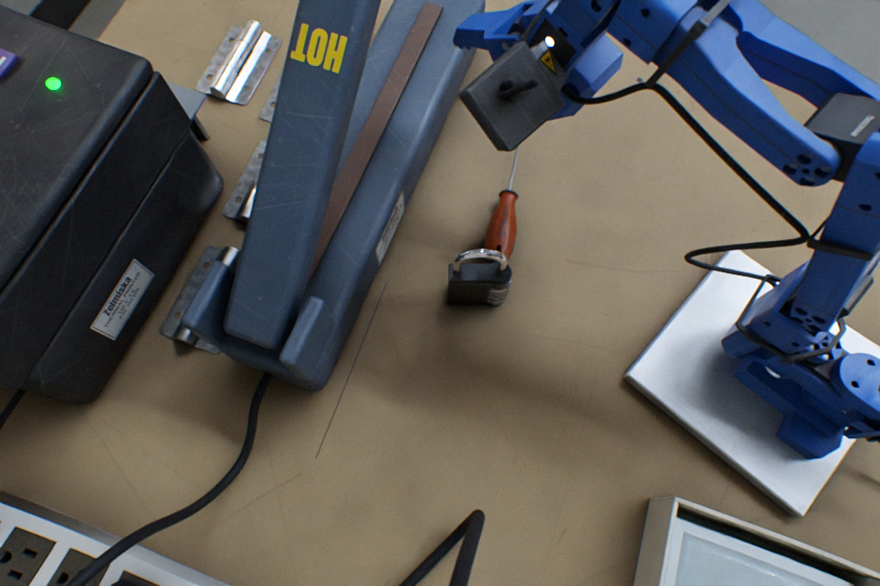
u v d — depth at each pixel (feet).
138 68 1.292
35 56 1.296
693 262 1.303
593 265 1.704
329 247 1.505
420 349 1.616
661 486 1.489
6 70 1.277
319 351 1.370
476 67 1.961
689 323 1.592
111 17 5.865
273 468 1.508
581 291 1.675
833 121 0.909
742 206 1.769
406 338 1.628
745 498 1.479
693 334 1.581
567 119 1.885
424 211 1.771
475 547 0.929
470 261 1.711
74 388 1.441
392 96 1.653
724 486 1.489
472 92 1.031
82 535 1.356
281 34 2.012
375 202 1.552
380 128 1.615
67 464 1.516
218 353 1.616
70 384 1.421
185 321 1.255
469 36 1.357
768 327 1.260
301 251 1.238
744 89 0.908
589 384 1.580
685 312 1.603
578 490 1.485
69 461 1.519
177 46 1.995
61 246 1.243
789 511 1.449
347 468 1.506
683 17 0.908
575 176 1.811
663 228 1.745
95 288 1.385
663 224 1.750
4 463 1.520
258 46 1.978
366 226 1.527
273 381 1.587
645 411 1.555
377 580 1.416
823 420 1.430
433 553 1.415
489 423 1.544
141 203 1.444
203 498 1.370
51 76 1.278
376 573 1.421
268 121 1.886
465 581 0.826
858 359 1.308
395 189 1.572
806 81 0.967
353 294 1.485
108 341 1.499
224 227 1.754
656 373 1.543
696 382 1.535
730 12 0.938
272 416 1.554
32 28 1.322
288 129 1.190
